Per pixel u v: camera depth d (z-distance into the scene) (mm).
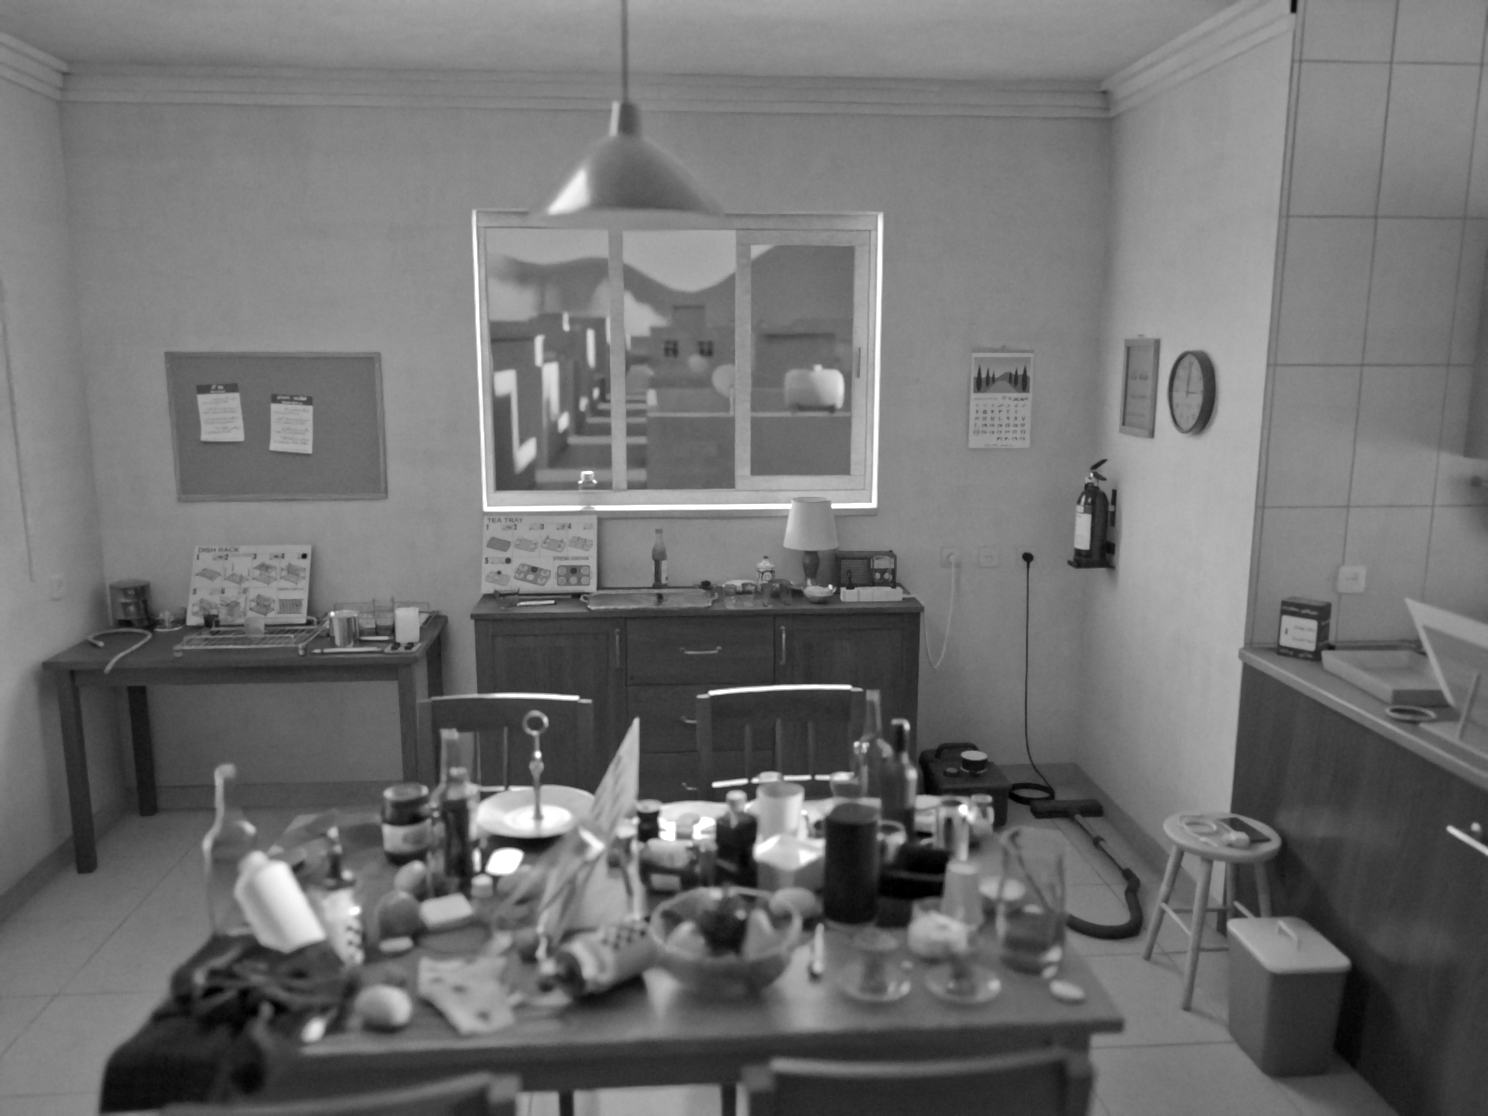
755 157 4253
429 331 4278
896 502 4524
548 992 1785
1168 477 3891
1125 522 4250
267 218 4166
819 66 3988
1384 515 3363
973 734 4722
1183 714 3803
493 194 4208
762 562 4411
